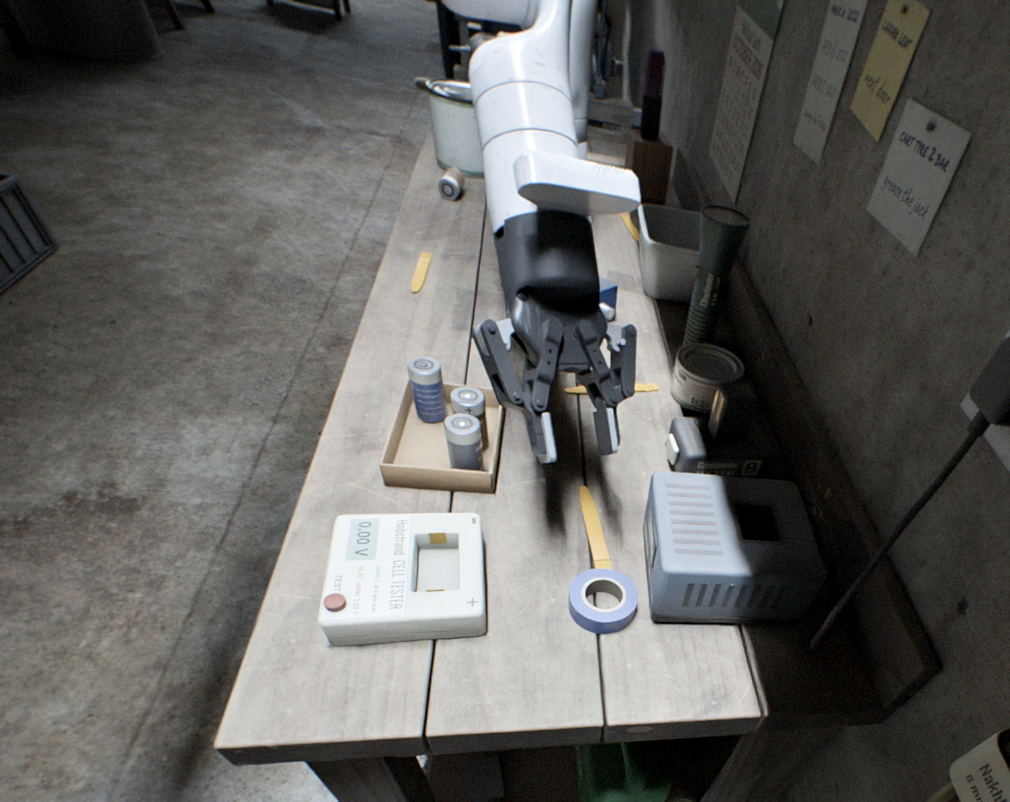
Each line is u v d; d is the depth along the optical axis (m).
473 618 0.457
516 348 0.756
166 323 1.891
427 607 0.449
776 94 0.778
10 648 1.168
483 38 0.872
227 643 1.263
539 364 0.430
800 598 0.511
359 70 3.932
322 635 0.452
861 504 0.584
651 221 0.954
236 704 0.407
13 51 3.000
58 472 1.451
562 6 0.377
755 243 0.857
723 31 0.991
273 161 2.796
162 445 1.571
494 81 0.376
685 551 0.479
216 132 2.873
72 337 1.763
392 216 2.682
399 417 0.595
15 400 1.567
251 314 2.010
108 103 2.836
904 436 0.515
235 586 1.352
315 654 0.442
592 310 0.453
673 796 1.050
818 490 0.628
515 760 1.034
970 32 0.432
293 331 1.997
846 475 0.603
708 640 0.523
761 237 0.834
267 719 0.405
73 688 1.144
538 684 0.463
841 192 0.616
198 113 2.972
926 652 0.471
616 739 0.478
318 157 2.926
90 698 1.139
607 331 0.471
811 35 0.679
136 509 1.429
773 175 0.790
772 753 0.628
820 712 0.500
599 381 0.465
